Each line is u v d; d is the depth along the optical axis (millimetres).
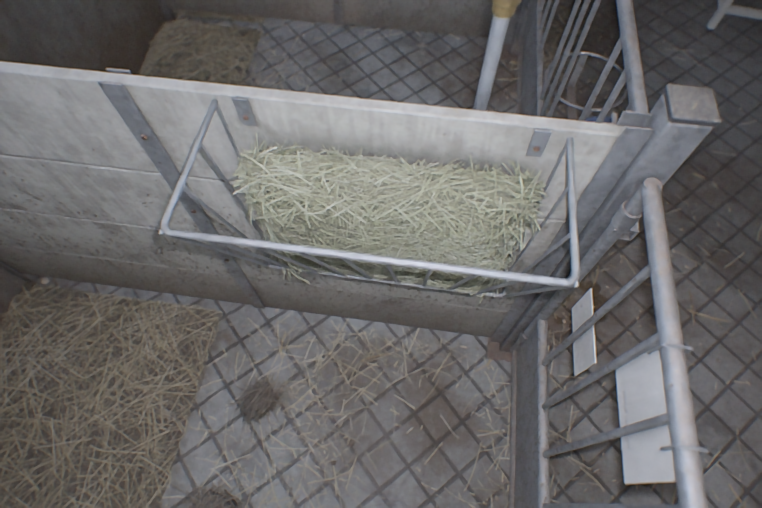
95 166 981
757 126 2063
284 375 1577
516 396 1408
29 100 821
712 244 1796
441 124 729
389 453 1465
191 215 1093
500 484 1424
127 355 1554
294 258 961
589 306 941
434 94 2161
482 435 1488
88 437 1437
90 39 1913
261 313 1679
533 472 1145
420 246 898
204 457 1463
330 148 818
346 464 1451
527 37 1997
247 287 1454
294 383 1565
